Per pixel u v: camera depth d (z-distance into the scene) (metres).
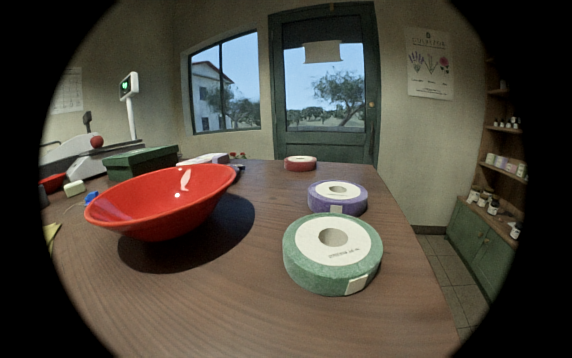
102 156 0.399
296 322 0.070
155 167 0.354
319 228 0.120
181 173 0.209
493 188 0.807
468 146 0.901
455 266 0.829
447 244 1.065
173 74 1.630
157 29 1.223
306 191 0.237
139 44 1.105
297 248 0.101
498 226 0.541
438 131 0.981
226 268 0.107
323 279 0.079
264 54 1.250
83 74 0.703
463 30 0.598
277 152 1.539
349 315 0.070
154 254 0.113
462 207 0.930
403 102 1.024
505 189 0.670
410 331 0.052
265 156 1.579
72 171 0.303
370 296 0.079
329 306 0.077
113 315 0.054
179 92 1.688
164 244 0.127
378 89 1.066
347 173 0.310
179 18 1.345
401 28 0.816
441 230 1.186
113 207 0.122
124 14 0.809
